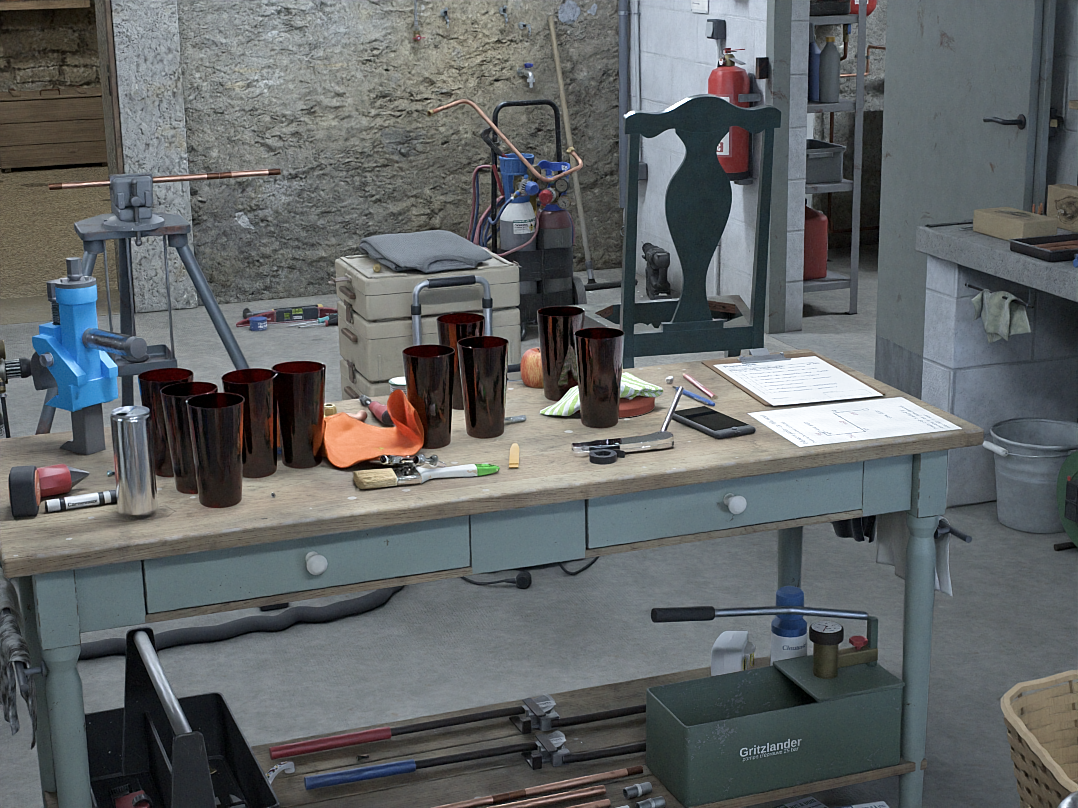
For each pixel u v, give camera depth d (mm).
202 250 7645
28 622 3034
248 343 7030
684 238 5133
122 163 7405
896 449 2939
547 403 3181
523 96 7977
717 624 4250
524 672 4003
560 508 2818
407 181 7894
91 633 4256
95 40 12079
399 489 2730
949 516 4958
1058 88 5160
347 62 7666
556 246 7009
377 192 7855
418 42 7753
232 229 7668
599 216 8258
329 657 4099
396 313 4827
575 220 8217
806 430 2995
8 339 7158
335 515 2623
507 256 6980
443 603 4403
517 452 2891
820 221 7294
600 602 4393
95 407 2923
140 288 7551
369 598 4346
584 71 8062
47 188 10963
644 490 2793
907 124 5744
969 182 5403
